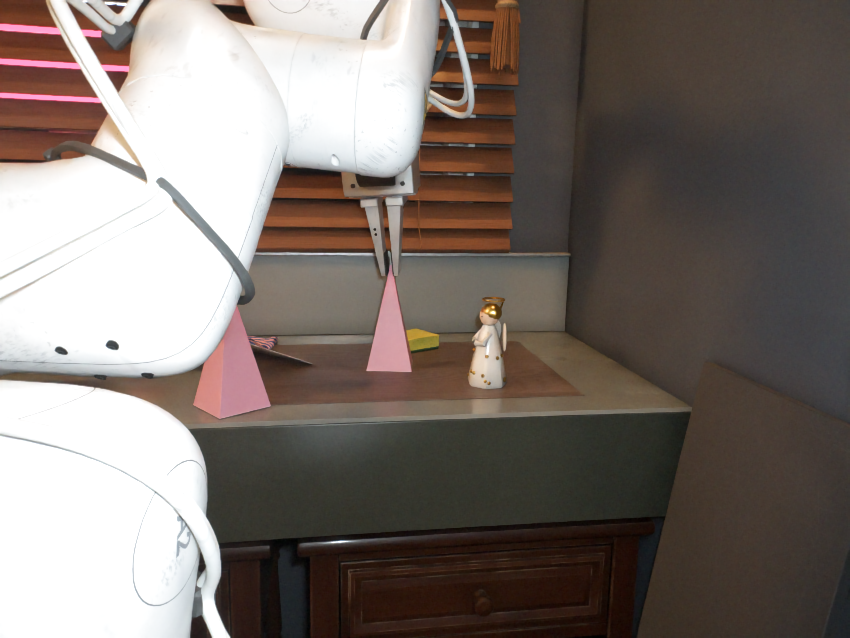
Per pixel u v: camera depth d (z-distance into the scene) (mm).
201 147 288
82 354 264
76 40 251
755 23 674
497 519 775
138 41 338
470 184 1102
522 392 829
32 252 235
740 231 698
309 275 1116
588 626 865
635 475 791
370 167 420
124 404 228
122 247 252
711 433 715
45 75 978
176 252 262
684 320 807
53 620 191
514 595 834
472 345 1077
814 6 595
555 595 843
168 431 230
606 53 1024
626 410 775
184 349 268
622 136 970
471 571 819
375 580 804
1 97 982
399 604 811
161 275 256
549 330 1201
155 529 213
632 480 792
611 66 1006
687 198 798
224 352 722
